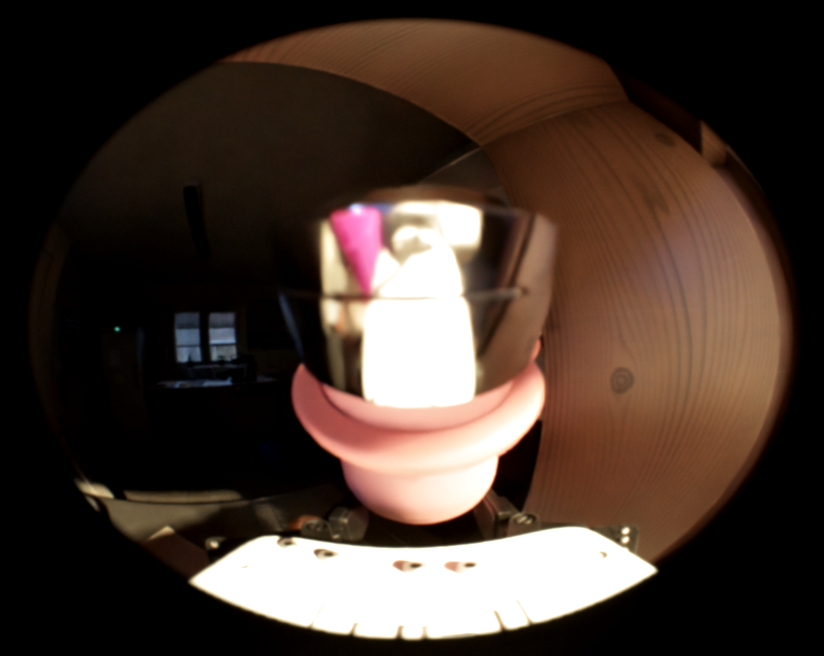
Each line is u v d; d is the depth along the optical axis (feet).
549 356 0.370
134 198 1.311
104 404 2.357
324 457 5.913
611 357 0.283
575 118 0.195
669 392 0.195
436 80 0.165
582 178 0.266
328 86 0.897
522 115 0.256
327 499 1.432
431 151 2.576
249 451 5.565
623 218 0.235
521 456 2.079
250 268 7.074
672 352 0.199
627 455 0.223
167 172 1.308
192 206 2.416
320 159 2.502
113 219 1.325
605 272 0.284
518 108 0.232
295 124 1.528
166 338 5.976
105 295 3.146
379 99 1.308
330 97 1.129
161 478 2.176
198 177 1.878
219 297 7.770
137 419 3.323
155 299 5.623
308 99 1.073
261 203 3.404
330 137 2.000
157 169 1.079
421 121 1.830
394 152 2.572
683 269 0.174
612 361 0.281
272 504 1.186
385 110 1.553
